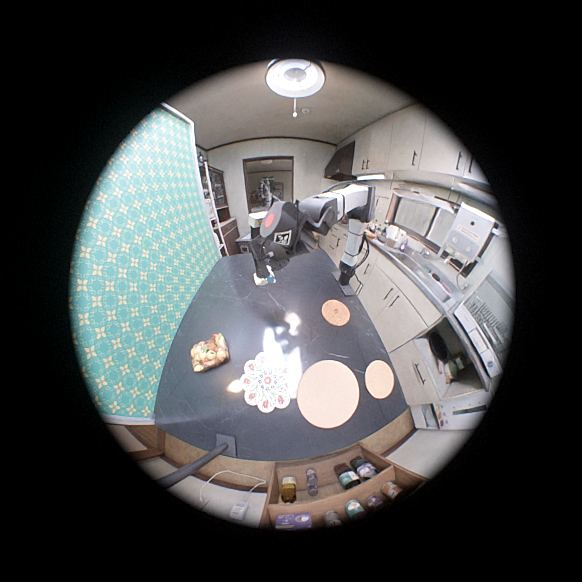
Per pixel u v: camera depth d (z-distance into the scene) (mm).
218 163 1049
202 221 536
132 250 137
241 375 279
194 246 497
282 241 176
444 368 293
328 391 246
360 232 329
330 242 1922
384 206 1000
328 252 2076
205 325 390
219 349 300
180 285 403
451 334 379
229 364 298
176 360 265
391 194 817
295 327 406
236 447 127
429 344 474
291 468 271
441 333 487
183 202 333
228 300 493
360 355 320
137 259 164
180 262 397
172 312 341
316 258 780
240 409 209
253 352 335
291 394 251
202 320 406
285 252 236
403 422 370
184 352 295
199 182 385
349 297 513
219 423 167
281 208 140
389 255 745
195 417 157
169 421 112
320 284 577
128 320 129
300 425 189
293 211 154
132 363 108
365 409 197
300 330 397
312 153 1180
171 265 339
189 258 464
